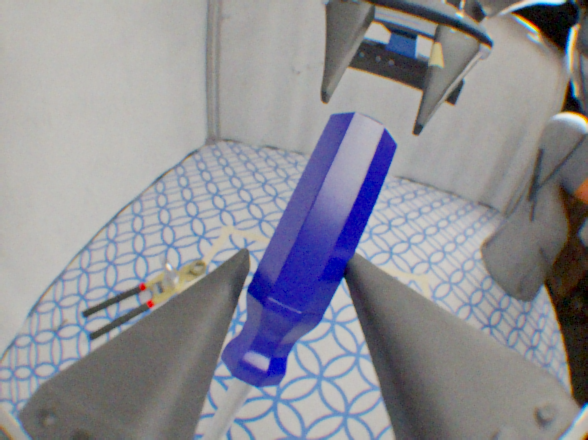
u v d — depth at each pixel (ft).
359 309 0.213
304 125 2.528
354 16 0.375
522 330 1.092
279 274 0.260
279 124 2.609
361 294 0.212
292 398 0.895
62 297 1.041
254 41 2.057
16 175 0.725
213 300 0.203
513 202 2.132
